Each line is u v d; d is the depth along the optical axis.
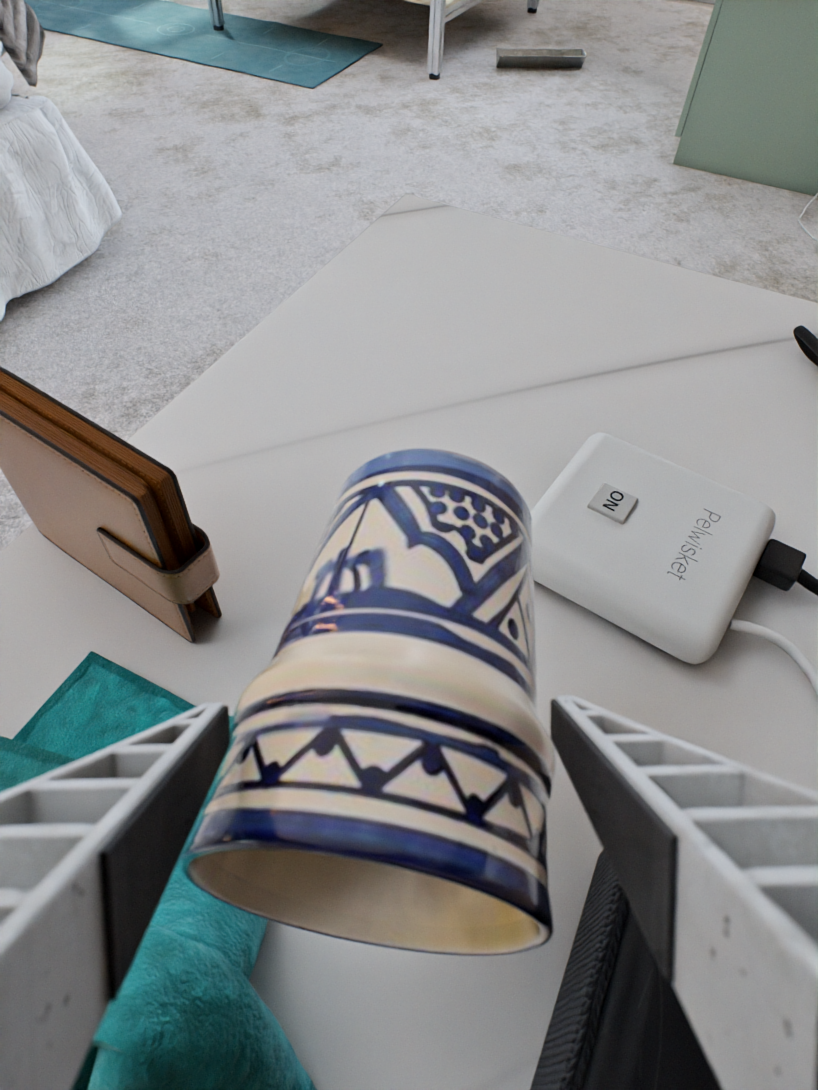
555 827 0.254
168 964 0.172
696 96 2.140
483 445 0.381
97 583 0.316
